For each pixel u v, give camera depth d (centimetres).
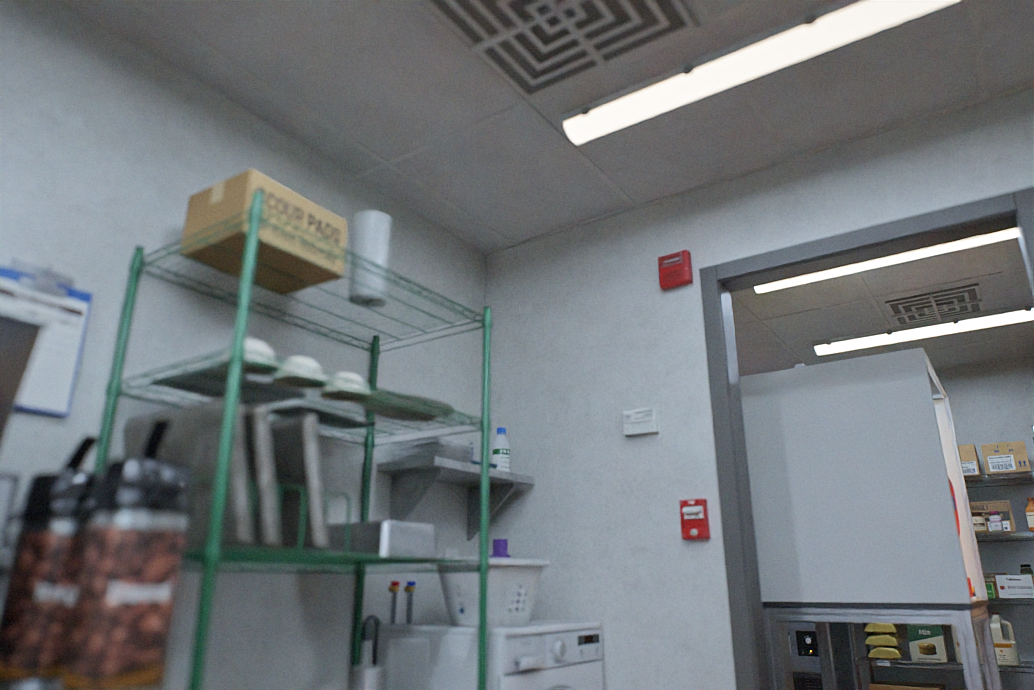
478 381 314.6
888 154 245.0
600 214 302.8
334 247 205.0
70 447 173.6
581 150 258.4
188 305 206.3
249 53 211.1
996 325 411.4
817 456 288.3
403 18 198.3
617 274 294.2
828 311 410.2
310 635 219.9
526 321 314.5
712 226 275.5
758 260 259.9
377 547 196.0
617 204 295.0
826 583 274.5
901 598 259.4
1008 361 493.8
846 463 281.5
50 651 127.3
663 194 287.5
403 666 226.1
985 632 307.1
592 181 278.2
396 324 277.5
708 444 253.9
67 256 181.1
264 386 189.6
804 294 386.2
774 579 285.4
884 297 390.5
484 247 332.0
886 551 266.0
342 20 198.9
